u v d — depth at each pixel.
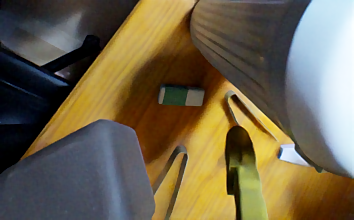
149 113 0.267
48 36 0.853
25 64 0.417
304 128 0.087
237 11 0.155
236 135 0.173
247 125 0.313
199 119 0.289
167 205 0.276
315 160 0.093
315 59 0.083
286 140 0.337
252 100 0.139
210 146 0.295
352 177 0.089
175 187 0.273
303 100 0.085
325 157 0.087
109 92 0.251
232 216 0.308
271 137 0.328
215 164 0.298
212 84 0.294
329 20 0.085
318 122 0.082
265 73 0.106
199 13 0.241
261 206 0.121
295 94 0.087
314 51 0.084
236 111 0.307
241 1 0.161
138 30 0.260
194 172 0.288
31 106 0.392
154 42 0.267
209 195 0.296
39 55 0.844
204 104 0.291
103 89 0.249
